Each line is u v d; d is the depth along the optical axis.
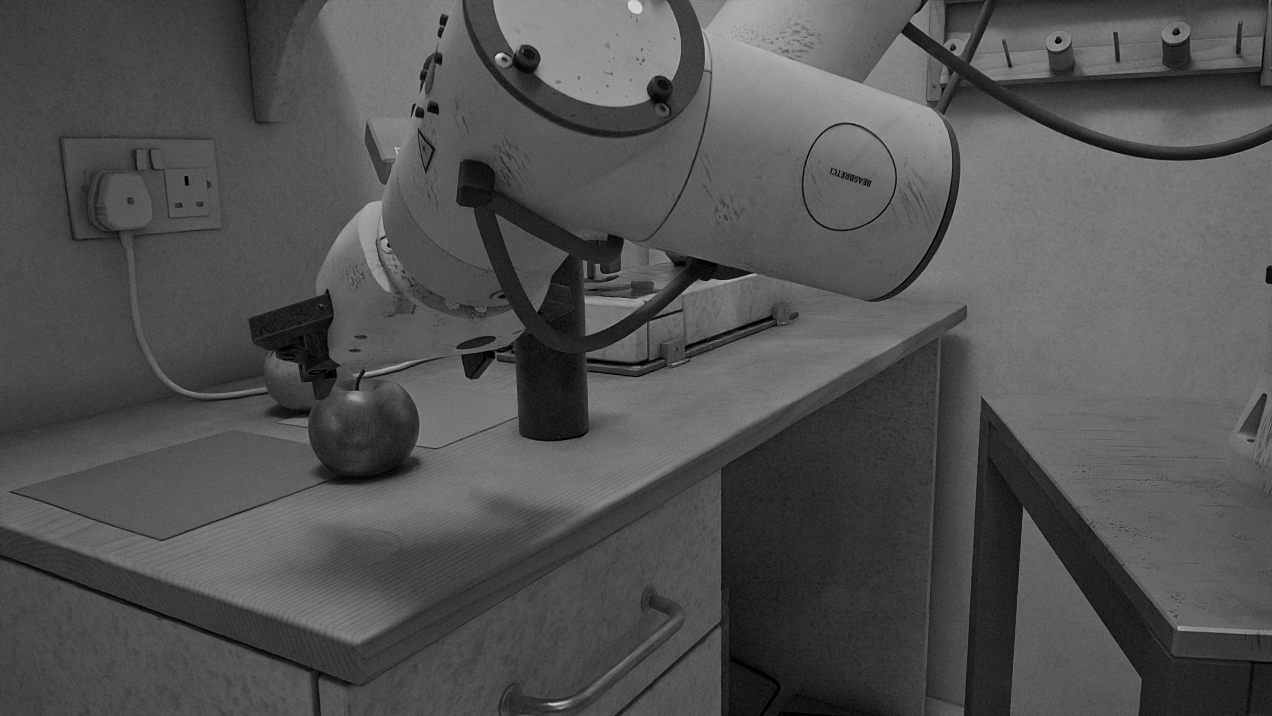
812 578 1.570
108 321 0.880
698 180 0.326
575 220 0.341
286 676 0.466
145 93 0.891
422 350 0.488
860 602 1.534
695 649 0.758
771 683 1.645
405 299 0.421
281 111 0.987
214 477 0.665
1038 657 1.454
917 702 1.514
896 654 1.518
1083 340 1.345
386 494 0.626
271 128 1.009
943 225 0.357
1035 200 1.345
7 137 0.795
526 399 0.739
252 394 0.900
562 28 0.297
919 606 1.484
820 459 1.526
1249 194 1.216
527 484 0.641
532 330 0.358
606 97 0.295
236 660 0.485
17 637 0.603
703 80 0.321
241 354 1.002
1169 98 1.242
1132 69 1.230
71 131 0.838
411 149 0.352
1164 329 1.291
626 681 0.668
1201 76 1.221
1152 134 1.259
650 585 0.682
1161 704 0.478
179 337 0.941
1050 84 1.310
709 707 0.788
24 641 0.599
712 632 0.784
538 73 0.288
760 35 0.439
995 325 1.402
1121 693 1.402
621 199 0.327
